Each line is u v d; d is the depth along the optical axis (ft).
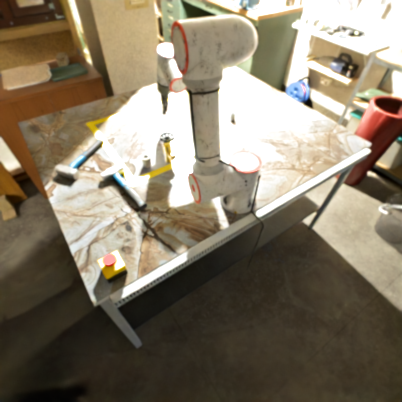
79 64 5.620
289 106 5.119
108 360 4.543
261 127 4.638
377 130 5.963
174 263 2.918
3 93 4.840
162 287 4.629
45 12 5.253
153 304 4.436
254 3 8.092
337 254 5.969
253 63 9.059
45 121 4.643
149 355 4.603
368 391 4.327
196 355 4.616
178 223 3.260
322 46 8.708
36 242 6.031
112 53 5.267
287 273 5.647
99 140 4.166
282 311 5.130
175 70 3.239
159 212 3.366
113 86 5.722
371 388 4.354
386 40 7.191
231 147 4.257
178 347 4.692
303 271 5.684
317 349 4.712
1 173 5.992
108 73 5.481
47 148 4.160
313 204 5.938
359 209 6.842
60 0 5.279
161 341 4.749
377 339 4.837
